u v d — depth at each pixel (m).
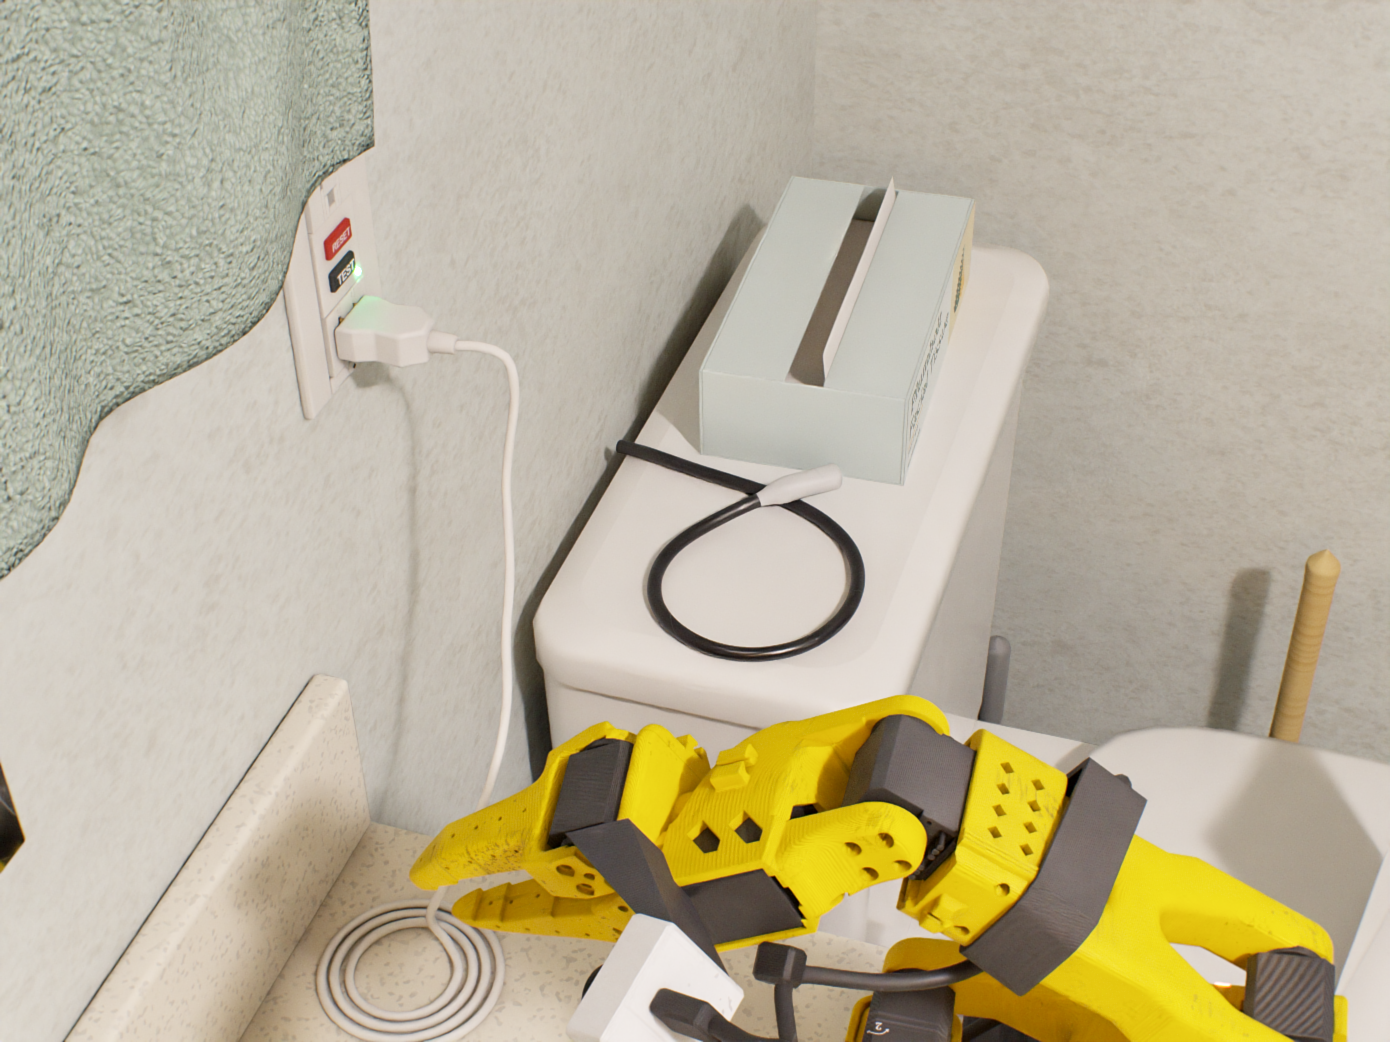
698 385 1.248
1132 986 0.557
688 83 1.239
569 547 1.188
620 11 1.098
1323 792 1.451
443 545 1.000
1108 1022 0.614
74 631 0.692
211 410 0.754
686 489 1.169
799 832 0.555
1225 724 1.794
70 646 0.691
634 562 1.120
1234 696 1.772
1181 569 1.708
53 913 0.712
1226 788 1.455
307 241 0.790
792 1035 0.548
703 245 1.336
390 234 0.874
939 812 0.552
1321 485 1.615
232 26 0.551
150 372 0.554
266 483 0.807
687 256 1.306
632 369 1.240
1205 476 1.644
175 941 0.765
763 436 1.174
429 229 0.912
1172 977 0.559
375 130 0.841
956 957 0.641
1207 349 1.573
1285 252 1.503
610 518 1.151
